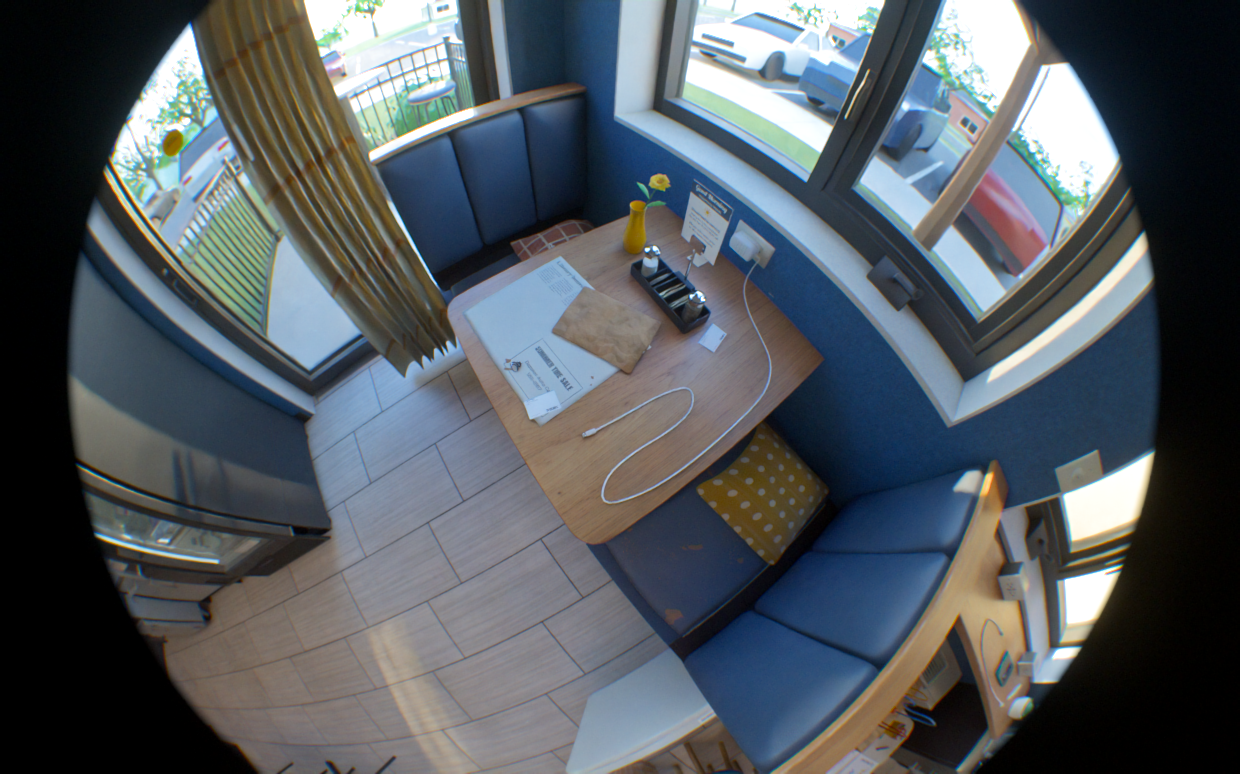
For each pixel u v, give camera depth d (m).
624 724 0.527
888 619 0.284
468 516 1.168
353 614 0.884
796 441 0.948
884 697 0.179
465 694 0.800
